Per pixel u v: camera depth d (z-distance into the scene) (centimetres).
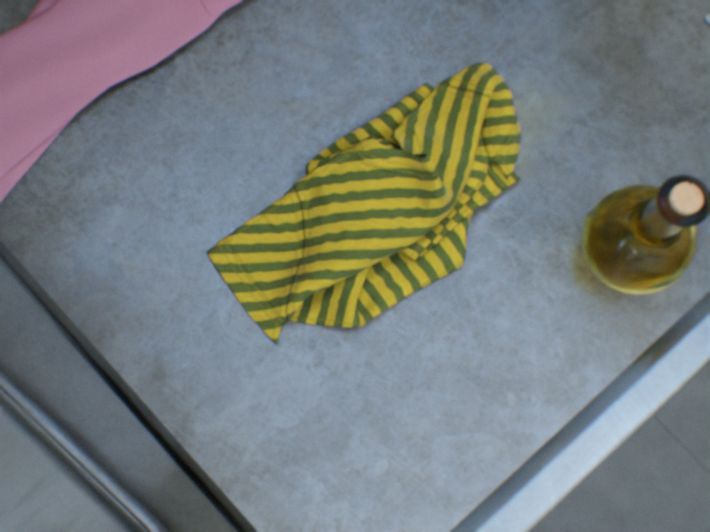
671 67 100.8
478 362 95.6
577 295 96.8
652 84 100.5
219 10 100.2
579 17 101.6
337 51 100.8
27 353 128.7
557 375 95.5
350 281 95.3
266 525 92.9
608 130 99.6
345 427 94.5
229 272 96.6
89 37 99.6
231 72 100.3
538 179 98.7
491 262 97.3
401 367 95.5
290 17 101.4
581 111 99.9
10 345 128.9
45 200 98.0
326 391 95.0
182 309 96.3
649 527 181.7
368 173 95.3
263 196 98.2
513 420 94.7
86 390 128.0
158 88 100.0
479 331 96.1
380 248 94.5
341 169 96.0
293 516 93.1
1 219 97.6
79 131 99.2
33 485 125.8
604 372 95.5
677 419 185.1
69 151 98.8
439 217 95.2
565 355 95.8
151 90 100.0
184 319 96.1
